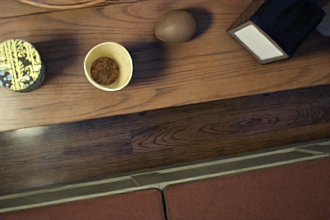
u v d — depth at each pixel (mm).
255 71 1038
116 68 986
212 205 1337
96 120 1741
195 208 1330
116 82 968
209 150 1805
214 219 1338
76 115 981
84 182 1653
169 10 1010
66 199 1331
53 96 974
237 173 1367
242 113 1824
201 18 1020
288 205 1371
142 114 1767
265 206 1361
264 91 1041
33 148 1707
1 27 958
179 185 1332
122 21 995
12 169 1696
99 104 988
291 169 1375
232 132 1818
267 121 1839
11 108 961
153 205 1312
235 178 1350
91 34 985
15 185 1697
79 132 1732
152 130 1772
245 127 1826
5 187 1692
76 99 981
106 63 983
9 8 960
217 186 1340
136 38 999
